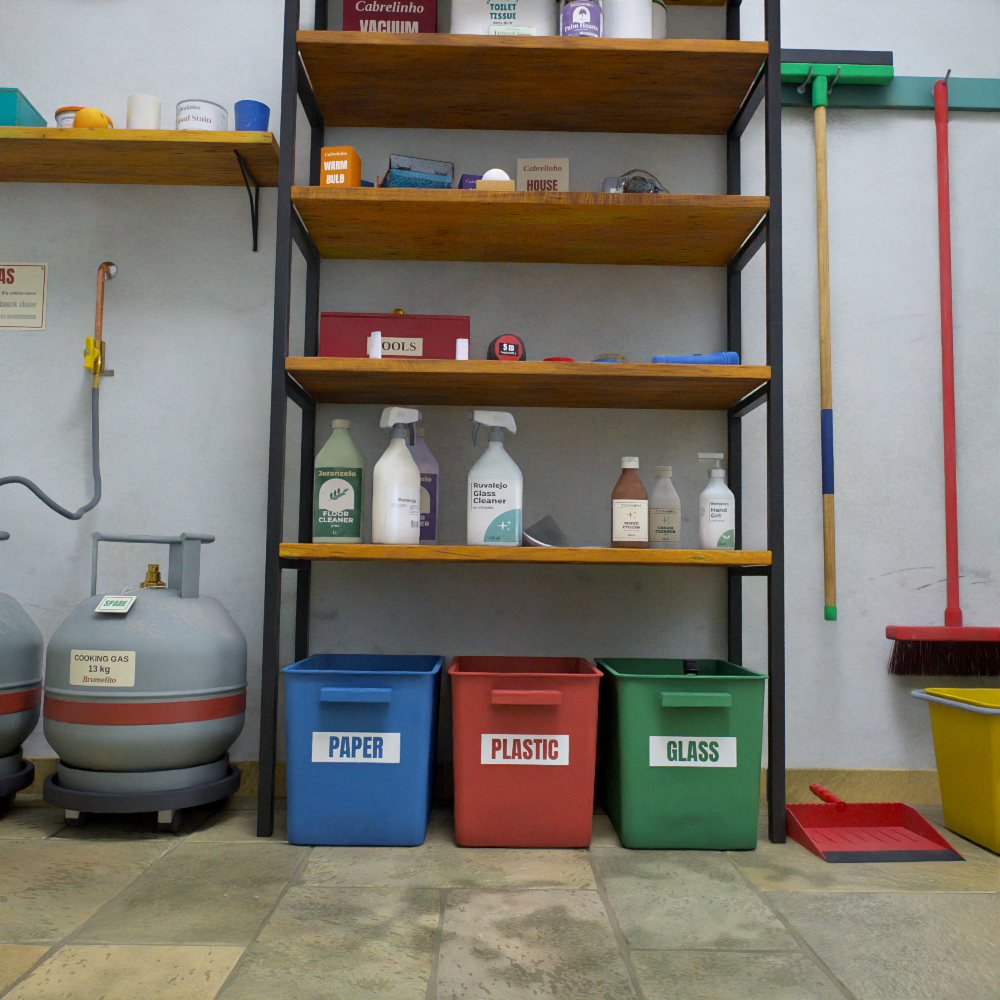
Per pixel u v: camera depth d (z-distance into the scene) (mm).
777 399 1782
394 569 2079
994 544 2103
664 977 1134
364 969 1144
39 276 2111
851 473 2110
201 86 2150
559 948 1218
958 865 1603
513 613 2076
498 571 2082
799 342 2129
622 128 2132
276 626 1738
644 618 2080
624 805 1676
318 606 2071
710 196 1798
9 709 1772
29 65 2147
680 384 1839
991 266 2149
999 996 1092
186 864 1547
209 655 1741
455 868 1548
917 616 2089
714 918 1335
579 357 2119
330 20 2166
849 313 2136
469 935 1257
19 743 1839
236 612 2067
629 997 1078
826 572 2002
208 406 2098
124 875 1485
